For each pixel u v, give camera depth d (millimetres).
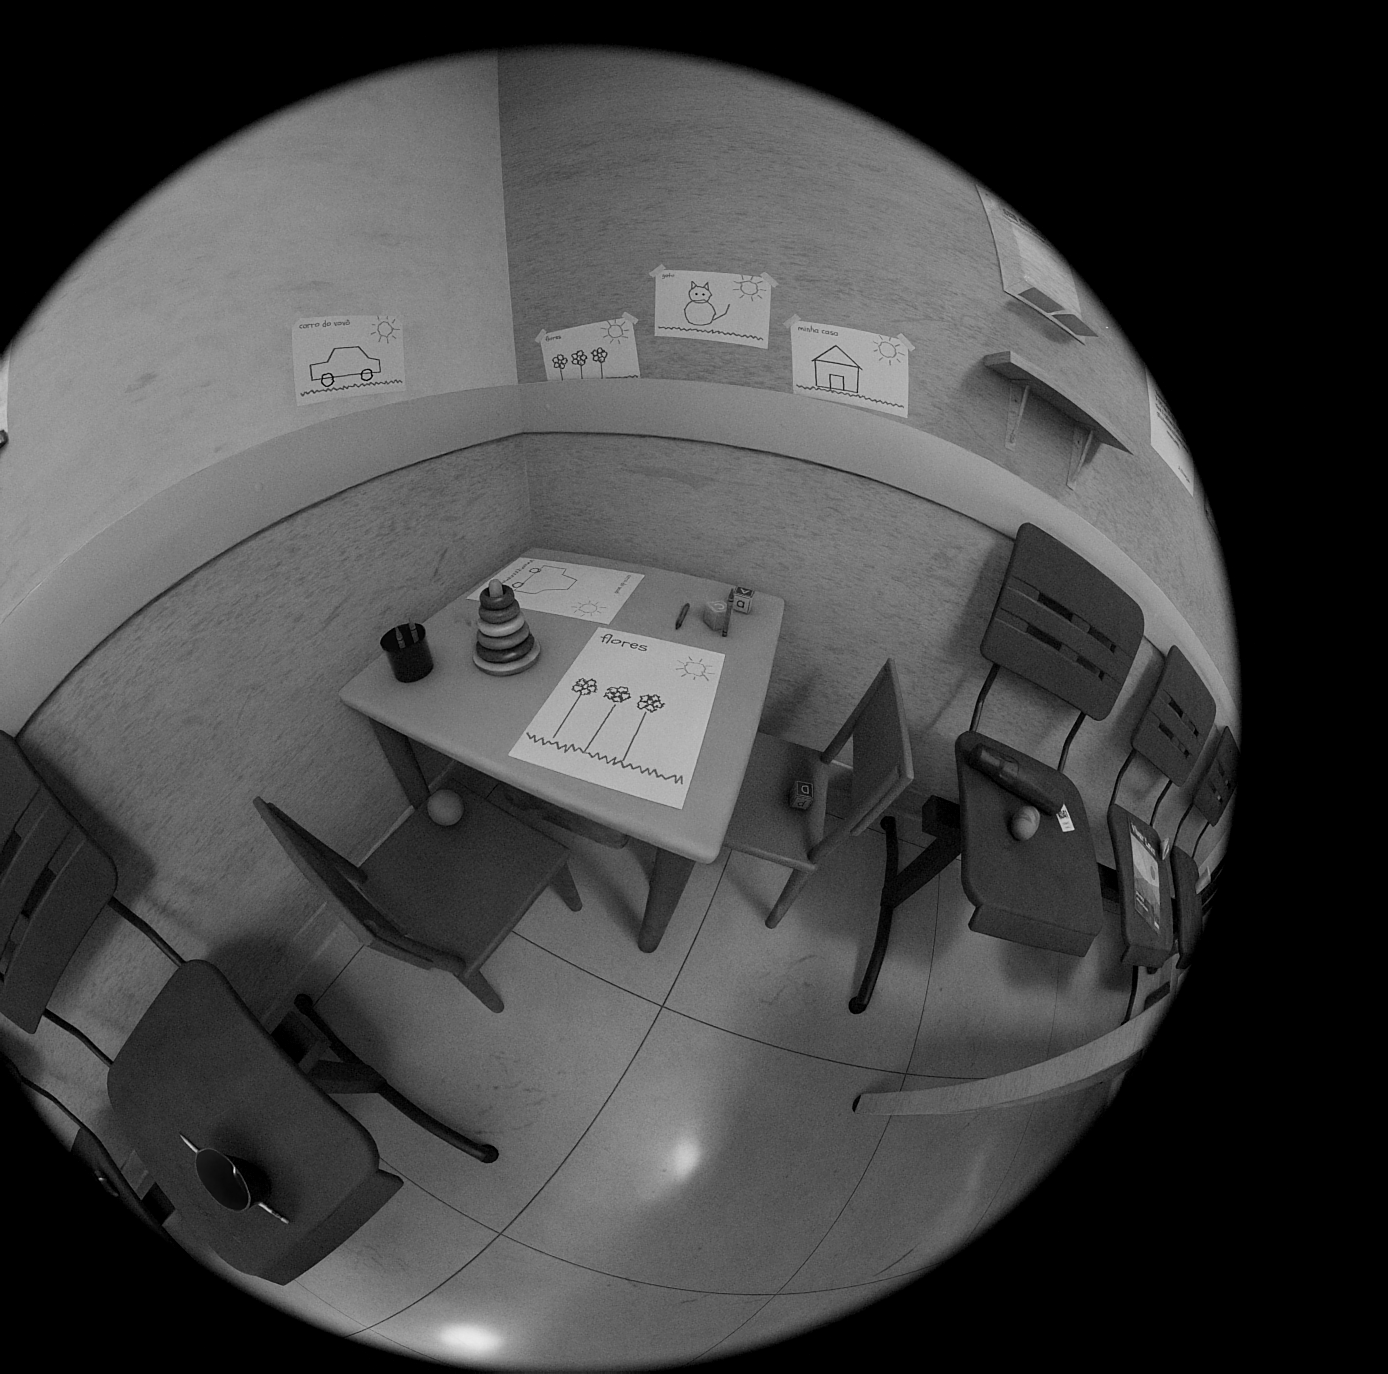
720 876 860
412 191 261
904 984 581
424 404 573
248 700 511
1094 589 282
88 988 217
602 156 256
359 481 542
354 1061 521
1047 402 200
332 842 739
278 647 535
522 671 615
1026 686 526
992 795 445
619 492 826
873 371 405
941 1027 470
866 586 666
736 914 788
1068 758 497
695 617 704
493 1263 228
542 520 970
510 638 588
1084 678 357
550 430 785
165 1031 239
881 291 285
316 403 422
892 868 738
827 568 693
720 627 669
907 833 857
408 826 689
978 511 430
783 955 703
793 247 306
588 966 736
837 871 823
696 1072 553
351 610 638
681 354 563
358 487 556
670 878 494
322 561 555
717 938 755
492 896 593
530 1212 342
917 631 648
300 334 332
